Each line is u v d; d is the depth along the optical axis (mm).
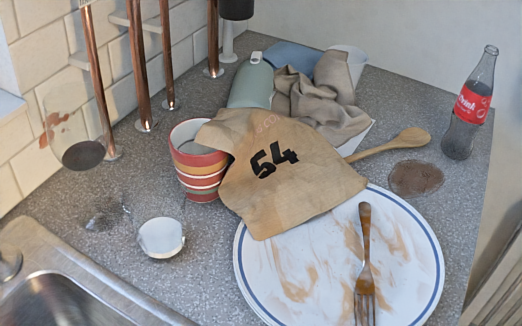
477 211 618
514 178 914
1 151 523
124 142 703
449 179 671
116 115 729
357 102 826
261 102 690
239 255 508
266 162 632
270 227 548
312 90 765
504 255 954
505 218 985
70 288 515
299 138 644
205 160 545
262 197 573
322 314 468
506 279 1087
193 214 593
